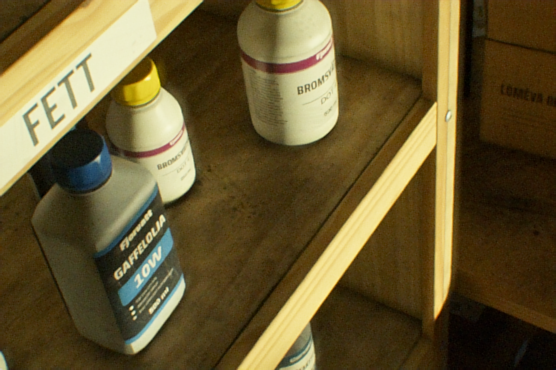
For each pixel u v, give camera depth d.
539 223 1.155
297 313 0.765
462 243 1.147
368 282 1.164
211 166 0.846
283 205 0.808
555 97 1.148
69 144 0.633
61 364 0.726
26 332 0.749
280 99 0.810
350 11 0.885
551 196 1.180
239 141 0.863
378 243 1.100
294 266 0.765
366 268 1.146
